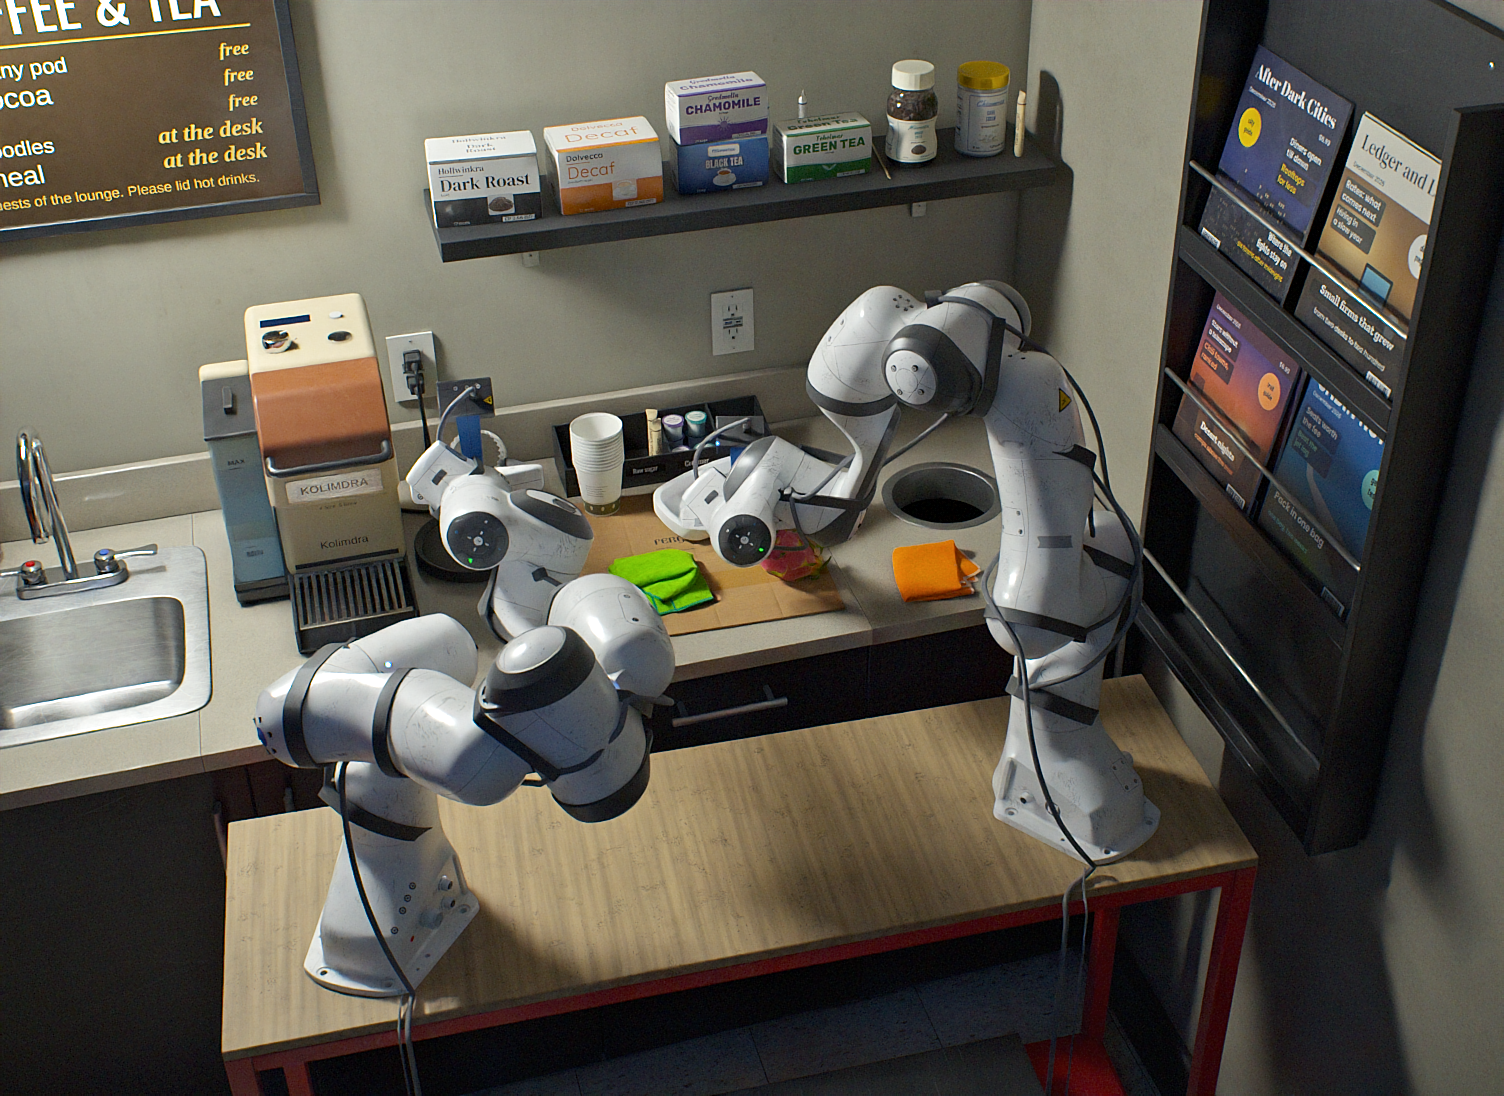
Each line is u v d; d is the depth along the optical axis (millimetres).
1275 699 2425
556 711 1758
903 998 3211
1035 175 2795
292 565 2655
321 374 2460
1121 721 2492
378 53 2596
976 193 2780
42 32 2436
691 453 2936
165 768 2382
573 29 2662
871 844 2290
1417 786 2153
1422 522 2006
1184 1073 2916
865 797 2363
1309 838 2251
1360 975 2358
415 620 2055
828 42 2793
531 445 2989
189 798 2443
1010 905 2206
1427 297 1837
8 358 2668
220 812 2422
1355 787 2216
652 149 2631
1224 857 2273
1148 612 2608
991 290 2148
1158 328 2618
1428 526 2013
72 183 2552
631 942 2151
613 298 2914
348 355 2516
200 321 2727
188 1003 2634
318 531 2635
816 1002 3048
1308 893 2458
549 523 2126
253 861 2263
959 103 2807
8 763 2374
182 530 2830
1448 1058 2184
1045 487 2095
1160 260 2577
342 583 2691
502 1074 2911
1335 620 2105
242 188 2629
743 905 2202
